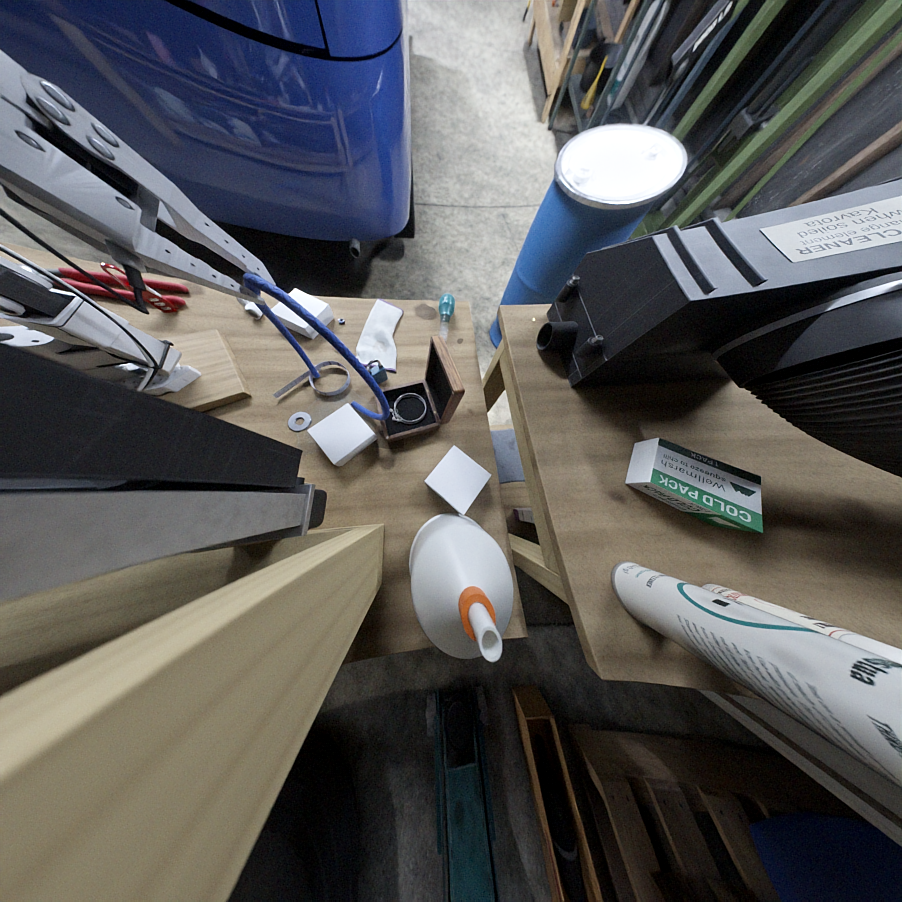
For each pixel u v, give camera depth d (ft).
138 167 0.596
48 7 2.588
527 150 8.125
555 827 2.497
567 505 1.015
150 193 0.646
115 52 2.653
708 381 1.331
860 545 1.051
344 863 2.315
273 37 2.582
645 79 7.310
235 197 3.289
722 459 1.154
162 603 0.877
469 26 10.230
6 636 0.861
